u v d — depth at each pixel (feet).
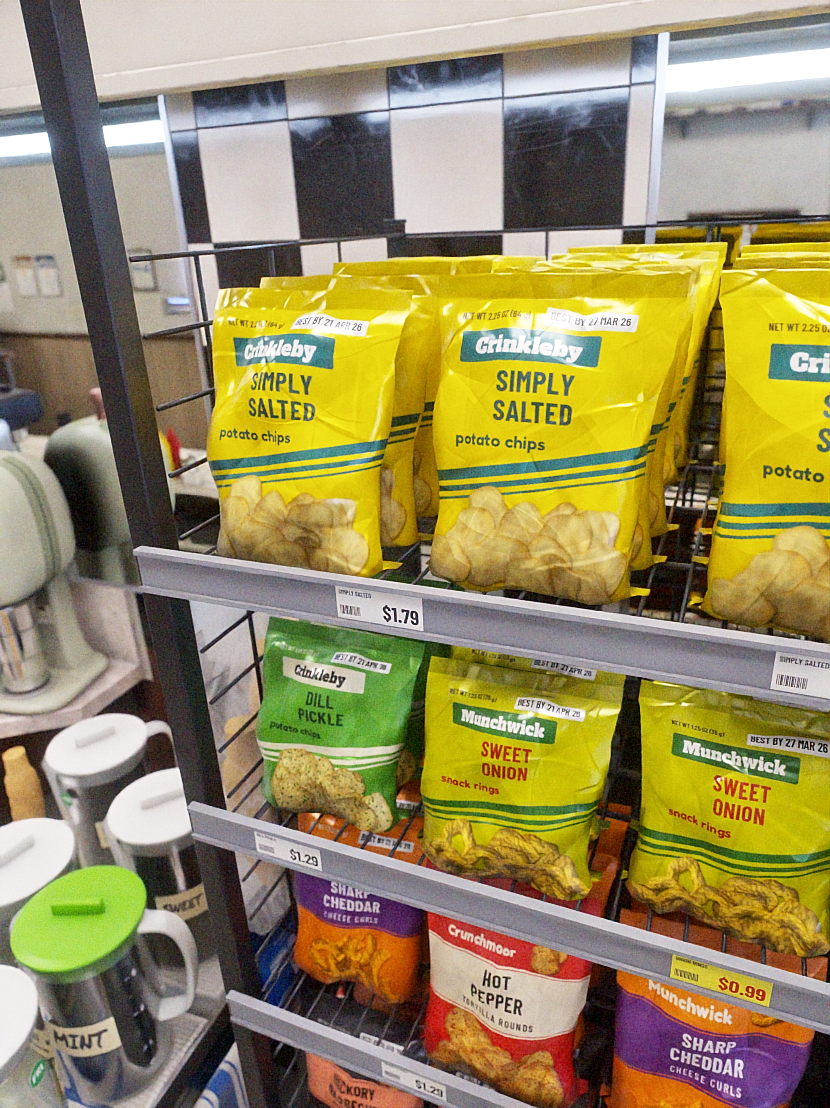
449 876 1.907
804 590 1.407
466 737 1.950
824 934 1.729
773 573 1.430
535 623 1.523
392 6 2.089
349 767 2.097
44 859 3.312
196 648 2.081
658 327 1.518
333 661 2.148
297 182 3.314
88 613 4.898
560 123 2.846
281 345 1.741
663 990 2.044
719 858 1.745
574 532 1.584
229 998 2.472
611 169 2.839
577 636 1.498
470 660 2.162
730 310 1.398
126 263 1.697
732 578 1.478
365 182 3.203
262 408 1.765
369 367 1.717
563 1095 2.170
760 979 1.634
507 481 1.607
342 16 2.147
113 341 1.701
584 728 1.877
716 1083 1.983
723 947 1.762
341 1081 2.698
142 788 3.709
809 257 1.749
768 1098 1.948
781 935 1.733
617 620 1.445
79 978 2.882
